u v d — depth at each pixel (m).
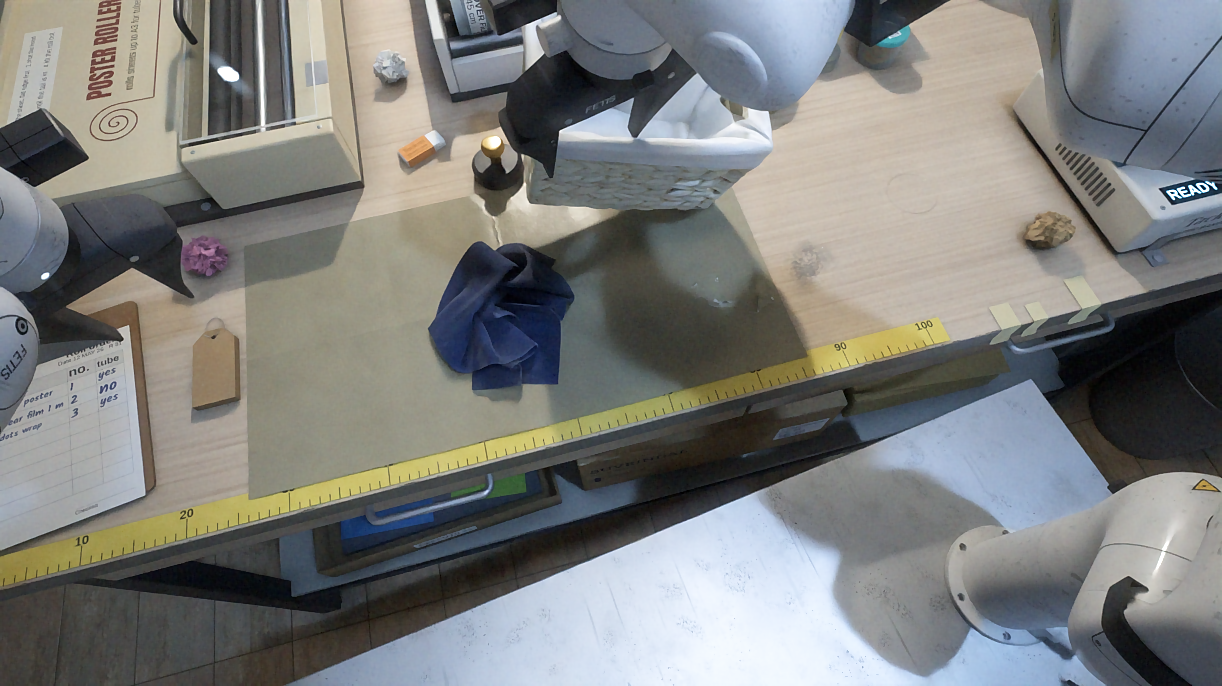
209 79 0.799
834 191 0.798
